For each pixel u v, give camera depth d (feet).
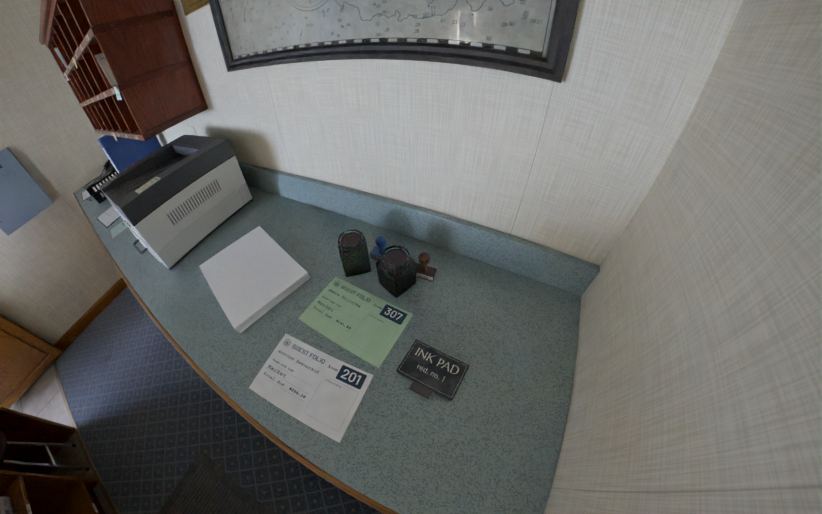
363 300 1.948
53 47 1.758
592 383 1.241
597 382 1.192
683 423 0.532
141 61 1.604
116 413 3.297
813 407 0.211
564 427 1.292
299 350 1.660
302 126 2.129
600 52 0.932
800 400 0.240
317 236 2.426
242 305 1.799
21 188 2.566
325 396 1.459
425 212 2.132
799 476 0.185
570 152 1.358
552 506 0.960
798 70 0.310
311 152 2.308
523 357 1.627
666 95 0.889
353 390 1.494
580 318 1.810
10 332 2.691
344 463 1.200
